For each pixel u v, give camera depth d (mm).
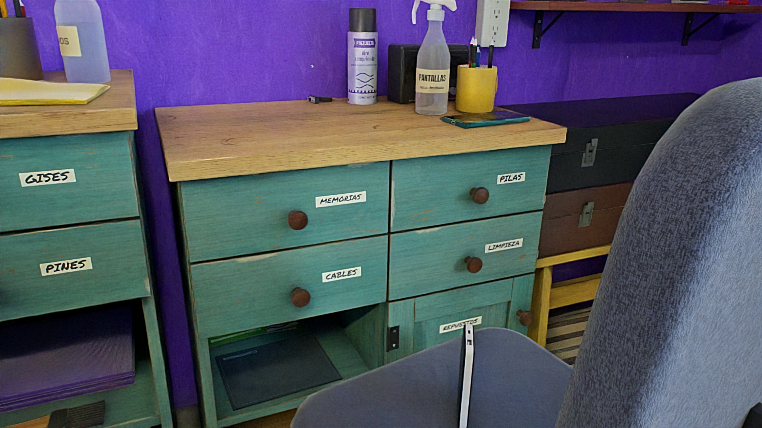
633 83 1666
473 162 996
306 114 1102
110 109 709
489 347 908
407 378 830
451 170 983
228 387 1081
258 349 1199
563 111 1370
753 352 376
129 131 771
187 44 1147
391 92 1245
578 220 1291
